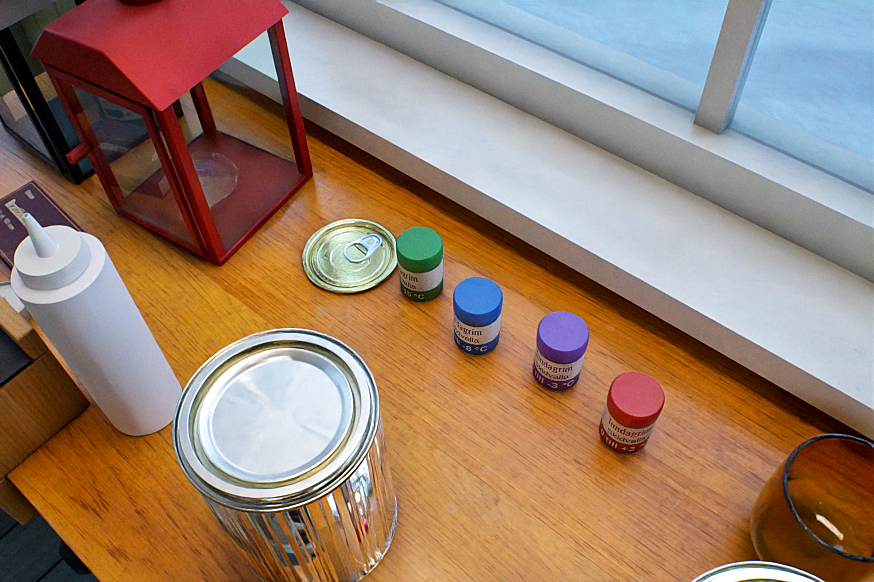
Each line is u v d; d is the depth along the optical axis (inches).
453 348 23.00
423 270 22.78
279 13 22.41
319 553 16.33
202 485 14.59
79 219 26.76
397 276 24.80
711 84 22.06
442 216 26.43
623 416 19.23
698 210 23.54
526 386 22.12
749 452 20.64
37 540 51.62
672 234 22.94
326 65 28.66
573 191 24.17
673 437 20.99
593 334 23.21
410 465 20.65
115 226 26.50
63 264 16.31
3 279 25.10
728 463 20.46
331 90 27.69
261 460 14.81
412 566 18.94
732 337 20.88
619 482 20.20
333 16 30.34
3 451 20.10
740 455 20.59
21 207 26.11
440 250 22.70
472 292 21.64
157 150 21.39
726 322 20.87
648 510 19.70
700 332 21.63
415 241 22.89
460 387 22.15
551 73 25.07
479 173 24.77
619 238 22.88
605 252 22.55
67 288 16.54
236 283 24.77
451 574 18.79
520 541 19.28
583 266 23.25
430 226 26.15
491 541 19.29
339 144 28.90
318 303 24.18
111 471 20.69
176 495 20.23
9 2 22.77
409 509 19.88
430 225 26.18
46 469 20.75
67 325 17.04
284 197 26.78
